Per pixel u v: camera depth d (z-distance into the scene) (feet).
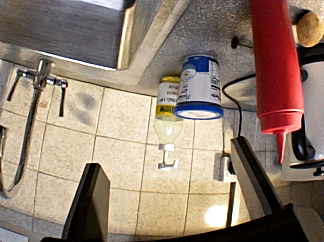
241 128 2.578
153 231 1.799
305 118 1.148
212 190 2.154
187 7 1.089
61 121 2.062
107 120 2.209
